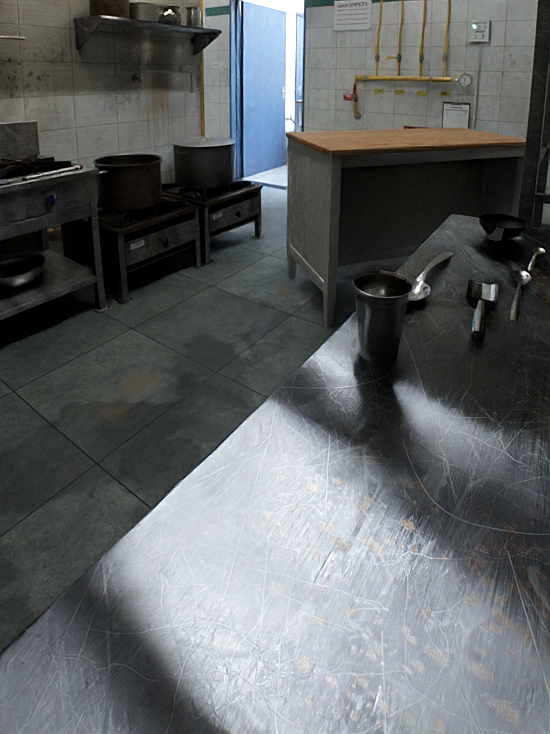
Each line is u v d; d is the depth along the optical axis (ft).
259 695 0.788
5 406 4.988
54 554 3.378
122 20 8.194
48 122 8.106
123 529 3.626
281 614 0.928
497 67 11.246
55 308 7.266
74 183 6.623
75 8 8.291
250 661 0.841
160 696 0.780
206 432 4.774
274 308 7.555
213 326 6.942
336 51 13.682
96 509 3.795
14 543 3.441
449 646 0.869
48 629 0.877
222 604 0.945
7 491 3.909
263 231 11.363
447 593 0.972
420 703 0.778
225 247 10.239
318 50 14.016
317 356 1.907
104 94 9.066
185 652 0.852
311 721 0.752
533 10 10.593
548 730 0.736
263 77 17.596
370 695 0.790
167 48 10.347
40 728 0.725
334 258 6.720
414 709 0.769
